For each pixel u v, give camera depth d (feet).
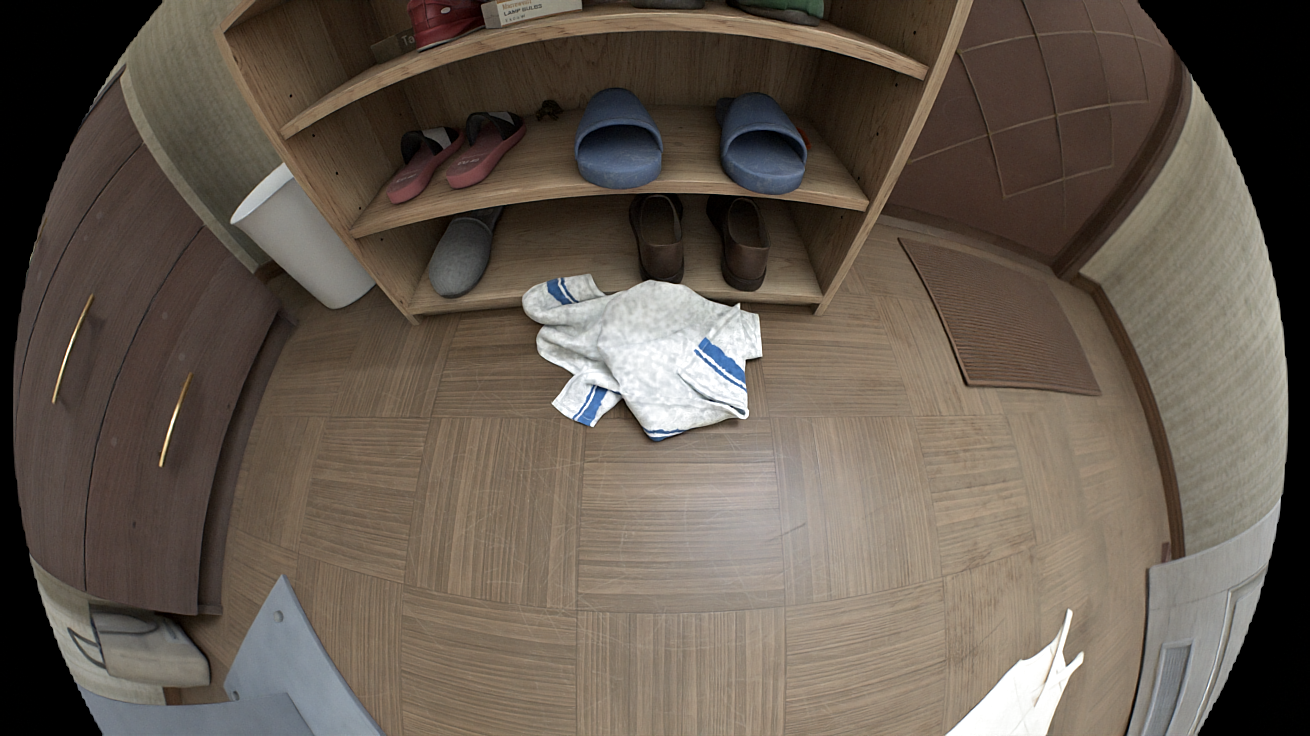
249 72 0.319
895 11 0.521
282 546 1.193
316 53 0.542
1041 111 0.876
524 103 1.370
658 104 1.420
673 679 1.046
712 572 1.210
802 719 0.946
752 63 1.177
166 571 0.619
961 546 1.172
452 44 0.569
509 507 1.321
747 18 0.541
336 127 0.834
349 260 1.628
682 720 0.975
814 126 1.334
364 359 1.653
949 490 1.284
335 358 1.671
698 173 1.081
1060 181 1.242
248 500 1.283
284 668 0.886
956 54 0.866
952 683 0.914
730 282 1.540
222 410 1.192
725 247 1.516
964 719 0.813
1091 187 1.105
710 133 1.244
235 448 1.335
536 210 1.881
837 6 0.778
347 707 0.867
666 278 1.486
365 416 1.501
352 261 1.651
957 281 1.823
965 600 1.068
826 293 1.524
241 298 1.268
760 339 1.586
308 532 1.237
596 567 1.226
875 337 1.634
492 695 1.004
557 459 1.402
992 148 1.303
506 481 1.365
